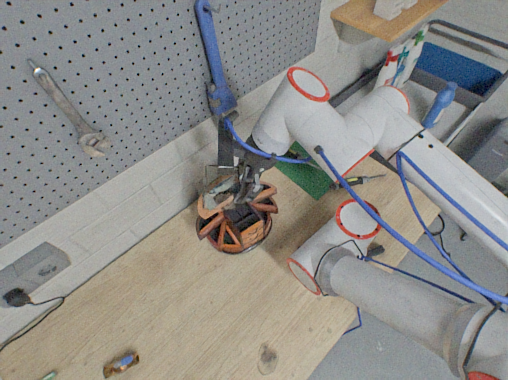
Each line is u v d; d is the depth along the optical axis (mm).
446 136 1207
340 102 1328
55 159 577
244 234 813
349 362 1501
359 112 447
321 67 1130
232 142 540
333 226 719
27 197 584
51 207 637
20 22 417
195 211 1014
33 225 633
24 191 572
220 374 740
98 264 902
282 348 769
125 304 844
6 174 529
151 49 579
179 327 805
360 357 1512
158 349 776
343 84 1368
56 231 712
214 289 861
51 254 685
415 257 1806
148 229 975
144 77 605
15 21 412
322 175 1083
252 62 808
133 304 843
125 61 557
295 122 444
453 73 1574
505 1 1400
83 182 656
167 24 571
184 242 949
